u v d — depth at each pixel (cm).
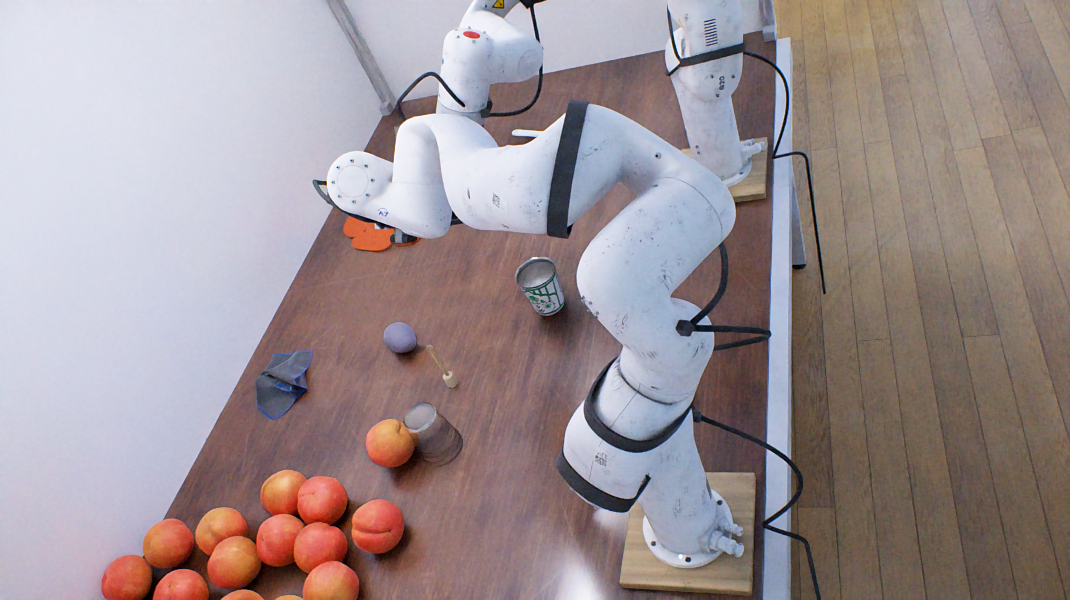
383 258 187.7
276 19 195.6
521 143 200.9
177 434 158.9
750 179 160.3
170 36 164.7
